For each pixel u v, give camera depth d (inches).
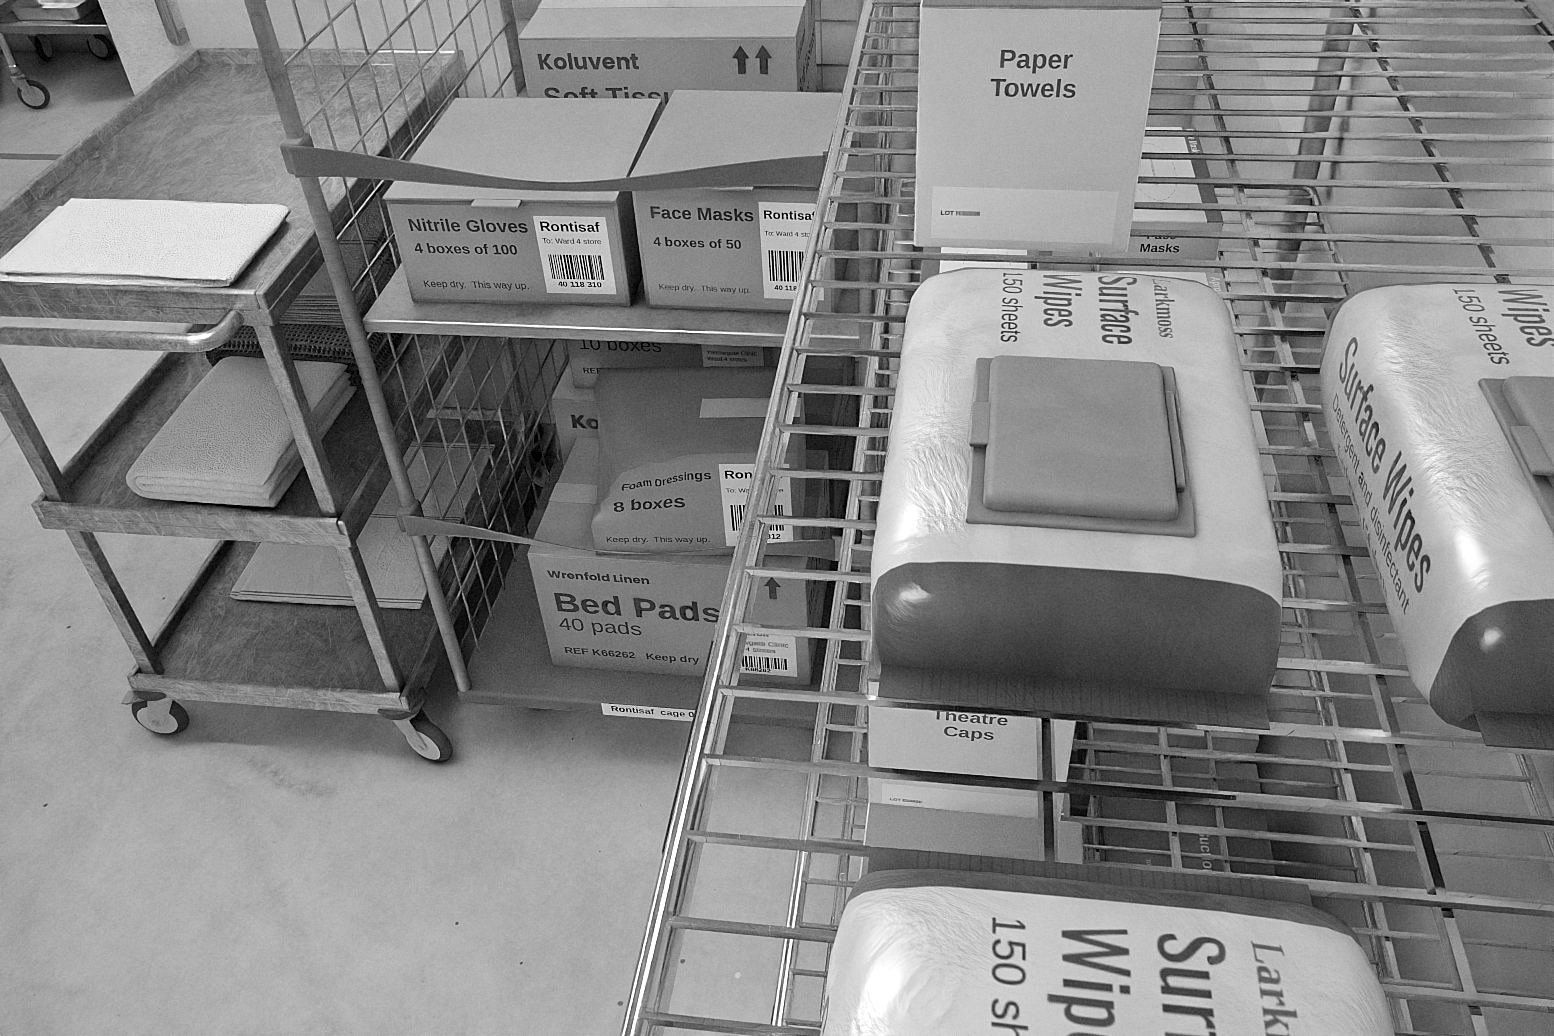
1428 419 16.06
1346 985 10.45
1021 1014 10.25
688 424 75.66
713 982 75.40
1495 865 33.67
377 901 80.56
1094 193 23.22
